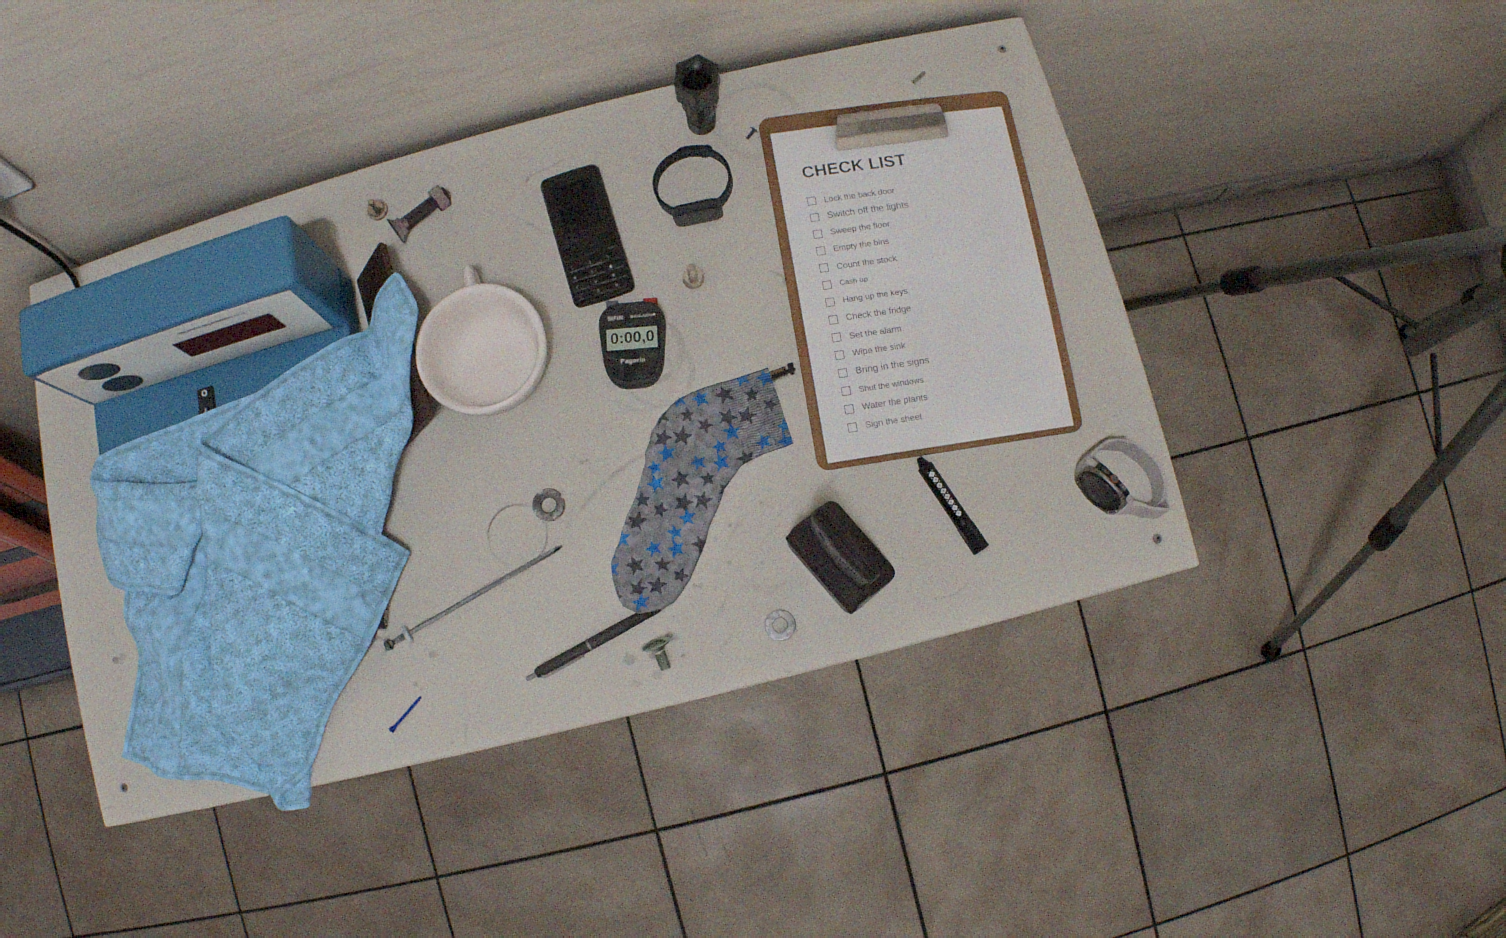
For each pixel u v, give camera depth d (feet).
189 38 2.594
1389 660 5.730
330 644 3.145
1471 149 5.756
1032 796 5.642
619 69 3.426
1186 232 6.021
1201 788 5.646
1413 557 5.802
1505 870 5.577
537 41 3.146
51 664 5.664
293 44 2.787
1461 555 5.806
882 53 3.551
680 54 3.430
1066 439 3.396
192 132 3.021
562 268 3.453
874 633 3.322
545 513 3.330
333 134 3.305
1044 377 3.404
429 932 5.534
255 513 3.144
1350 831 5.614
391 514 3.357
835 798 5.638
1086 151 4.986
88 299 2.866
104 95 2.682
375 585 3.226
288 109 3.086
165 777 3.158
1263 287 4.498
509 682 3.298
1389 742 5.674
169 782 3.248
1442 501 5.842
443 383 3.280
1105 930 5.554
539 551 3.346
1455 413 5.906
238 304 2.888
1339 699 5.704
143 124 2.886
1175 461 5.858
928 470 3.335
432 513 3.358
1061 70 4.119
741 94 3.529
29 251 3.304
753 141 3.508
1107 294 3.454
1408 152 5.854
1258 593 5.774
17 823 5.565
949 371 3.404
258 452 3.169
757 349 3.424
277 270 2.875
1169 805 5.635
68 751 5.624
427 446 3.383
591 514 3.360
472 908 5.553
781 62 3.544
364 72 3.032
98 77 2.596
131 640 3.302
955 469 3.382
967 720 5.689
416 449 3.382
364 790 5.623
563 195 3.439
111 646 3.299
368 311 3.401
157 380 3.202
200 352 3.102
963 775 5.654
